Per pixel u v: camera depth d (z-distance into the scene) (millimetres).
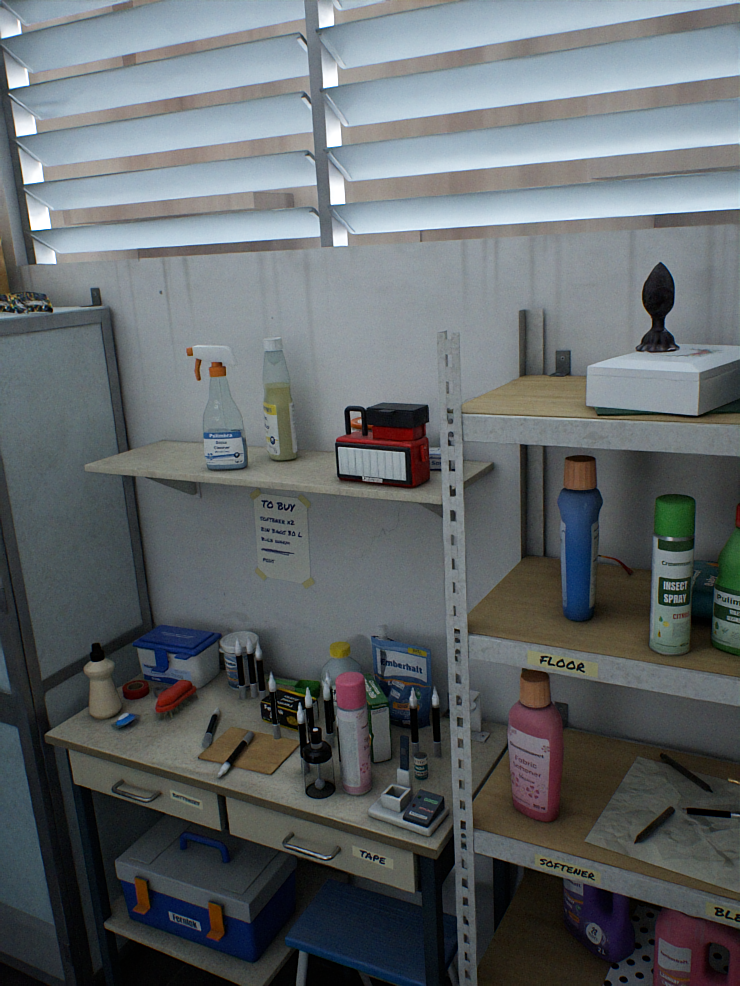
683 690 1261
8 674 1977
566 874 1442
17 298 1953
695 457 1566
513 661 1381
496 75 1589
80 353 2040
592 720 1805
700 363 1199
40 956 2248
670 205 1557
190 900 1985
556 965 1685
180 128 1953
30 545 1959
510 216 1695
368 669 2045
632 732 1770
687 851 1429
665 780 1617
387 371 1810
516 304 1644
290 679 2147
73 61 2100
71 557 2068
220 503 2121
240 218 1909
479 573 1837
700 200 1525
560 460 1686
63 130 2056
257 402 1988
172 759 1833
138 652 2157
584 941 1713
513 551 1786
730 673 1237
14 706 2000
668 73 1502
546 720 1464
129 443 2209
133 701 2084
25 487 1933
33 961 2272
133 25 1930
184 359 2053
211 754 1834
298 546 2042
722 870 1383
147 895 2029
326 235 1831
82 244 2212
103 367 2107
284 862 2031
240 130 1915
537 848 1461
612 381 1252
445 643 1924
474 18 1590
